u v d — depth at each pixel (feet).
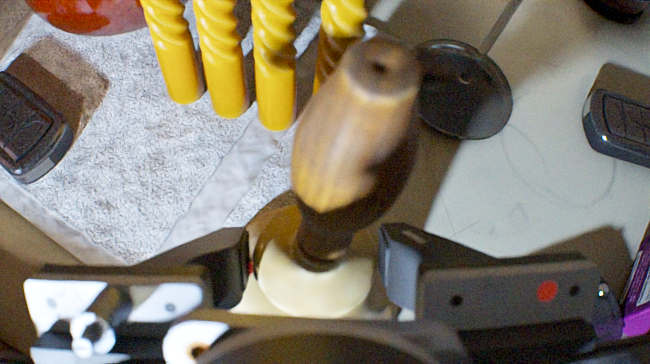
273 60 0.668
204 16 0.627
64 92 0.844
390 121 0.252
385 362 0.223
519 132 0.884
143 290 0.328
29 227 0.744
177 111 0.838
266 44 0.637
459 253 0.459
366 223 0.344
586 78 0.961
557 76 0.955
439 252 0.465
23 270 0.712
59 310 0.333
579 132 0.896
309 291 0.530
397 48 0.251
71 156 0.788
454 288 0.330
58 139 0.749
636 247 0.795
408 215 0.797
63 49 0.890
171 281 0.332
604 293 0.694
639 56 1.014
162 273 0.345
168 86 0.802
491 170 0.843
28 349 0.659
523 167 0.851
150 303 0.331
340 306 0.536
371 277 0.556
